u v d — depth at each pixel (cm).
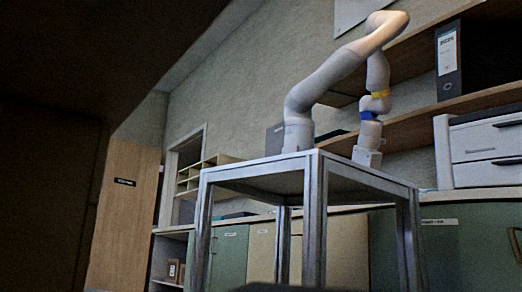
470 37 160.9
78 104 64.0
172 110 562.8
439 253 129.4
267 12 366.8
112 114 65.4
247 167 135.8
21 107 66.7
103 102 61.3
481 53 159.6
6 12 43.0
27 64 53.8
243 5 388.6
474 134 130.4
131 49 45.4
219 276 251.0
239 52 403.1
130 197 515.9
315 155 114.1
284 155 123.6
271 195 163.3
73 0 38.9
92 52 47.6
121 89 55.8
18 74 57.4
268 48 350.8
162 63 47.1
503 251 117.8
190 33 40.6
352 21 254.7
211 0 35.4
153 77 50.7
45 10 41.3
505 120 125.5
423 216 135.6
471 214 124.4
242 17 405.5
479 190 123.0
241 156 353.4
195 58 493.1
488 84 156.3
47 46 48.2
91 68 51.5
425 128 176.2
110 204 510.3
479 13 163.0
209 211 149.7
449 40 163.3
